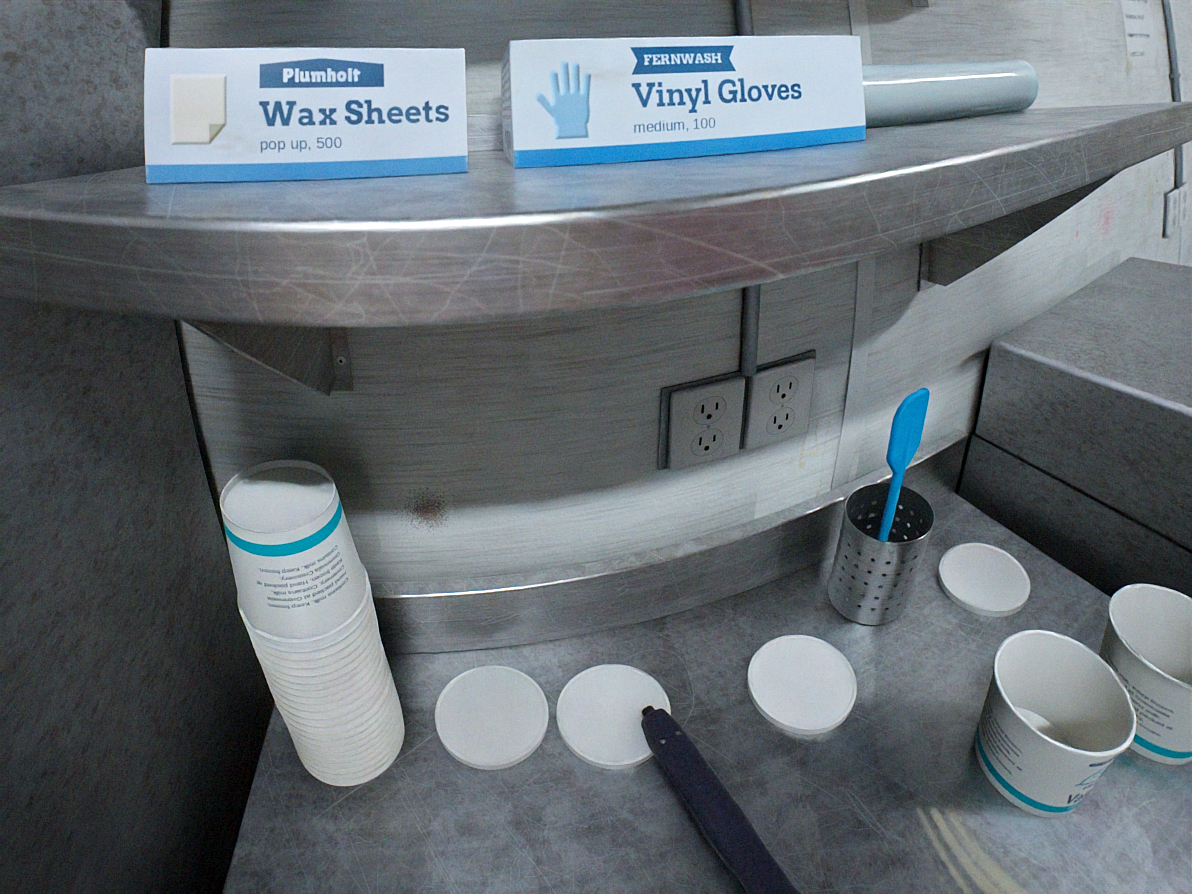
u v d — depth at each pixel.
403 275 0.141
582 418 0.407
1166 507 0.195
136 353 0.288
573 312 0.148
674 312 0.427
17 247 0.122
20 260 0.121
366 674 0.221
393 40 0.414
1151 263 0.475
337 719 0.196
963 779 0.125
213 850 0.129
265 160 0.223
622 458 0.408
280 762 0.192
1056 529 0.291
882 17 0.488
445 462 0.386
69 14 0.253
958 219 0.172
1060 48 0.548
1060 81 0.542
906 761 0.152
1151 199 0.586
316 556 0.227
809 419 0.437
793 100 0.286
